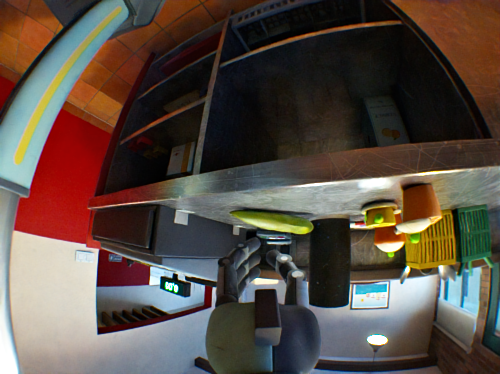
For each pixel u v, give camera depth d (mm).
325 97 557
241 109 584
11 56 476
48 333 735
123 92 1111
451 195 203
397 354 1664
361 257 605
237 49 608
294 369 85
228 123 502
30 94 202
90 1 320
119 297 3416
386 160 176
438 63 188
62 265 1006
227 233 580
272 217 349
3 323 125
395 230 299
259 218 346
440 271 314
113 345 1188
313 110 630
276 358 87
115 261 3522
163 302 4484
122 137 682
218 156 446
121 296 3467
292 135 802
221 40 525
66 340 840
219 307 127
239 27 551
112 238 417
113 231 422
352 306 2289
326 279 350
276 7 474
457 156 129
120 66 887
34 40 481
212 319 121
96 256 1285
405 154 165
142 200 369
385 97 479
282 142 866
